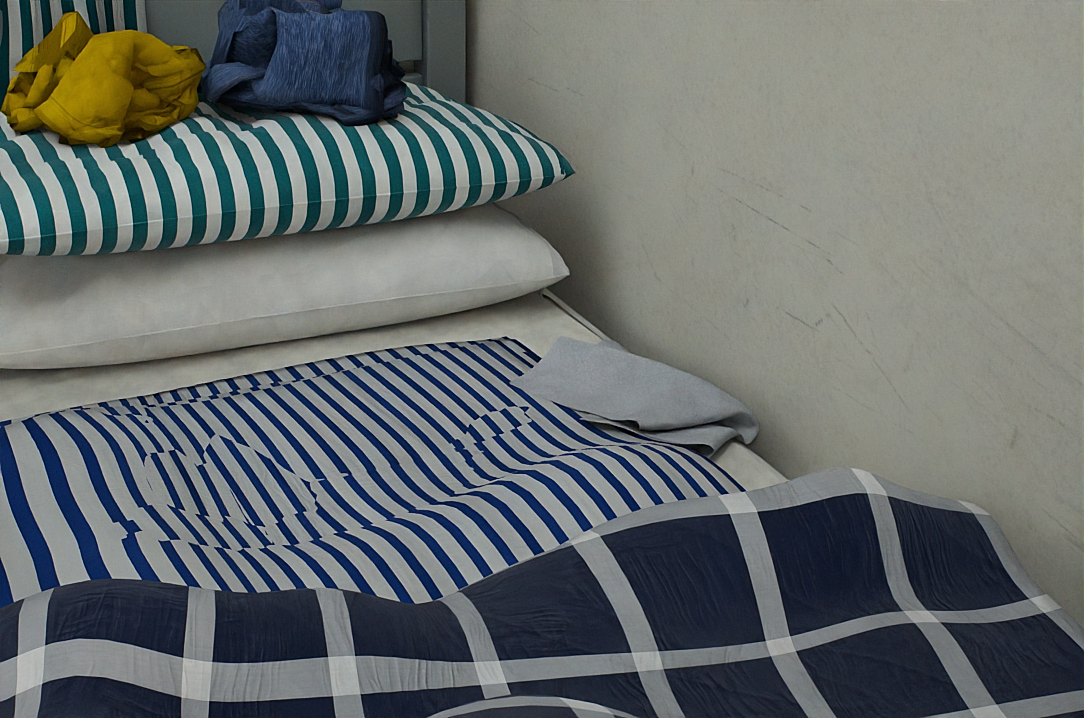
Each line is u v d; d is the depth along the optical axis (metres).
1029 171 1.120
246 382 1.514
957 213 1.204
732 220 1.516
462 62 2.004
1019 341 1.163
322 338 1.623
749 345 1.527
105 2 1.777
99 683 0.918
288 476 1.342
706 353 1.608
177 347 1.534
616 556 1.073
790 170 1.408
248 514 1.283
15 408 1.468
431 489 1.320
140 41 1.516
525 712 0.762
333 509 1.291
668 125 1.598
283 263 1.565
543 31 1.828
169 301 1.517
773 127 1.421
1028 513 1.186
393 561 1.173
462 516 1.218
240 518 1.275
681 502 1.120
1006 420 1.192
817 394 1.432
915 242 1.260
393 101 1.600
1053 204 1.103
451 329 1.649
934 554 1.088
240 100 1.583
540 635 1.005
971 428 1.234
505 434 1.413
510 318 1.678
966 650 0.996
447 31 1.978
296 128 1.552
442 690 0.957
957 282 1.219
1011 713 0.940
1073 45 1.054
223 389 1.499
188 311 1.521
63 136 1.497
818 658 0.997
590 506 1.205
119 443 1.345
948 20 1.171
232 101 1.609
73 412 1.409
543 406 1.460
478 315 1.683
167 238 1.466
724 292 1.554
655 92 1.610
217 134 1.522
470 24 2.024
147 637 0.940
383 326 1.653
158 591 0.966
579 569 1.068
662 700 0.957
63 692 0.912
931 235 1.239
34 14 1.735
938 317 1.249
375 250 1.602
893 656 0.988
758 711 0.946
